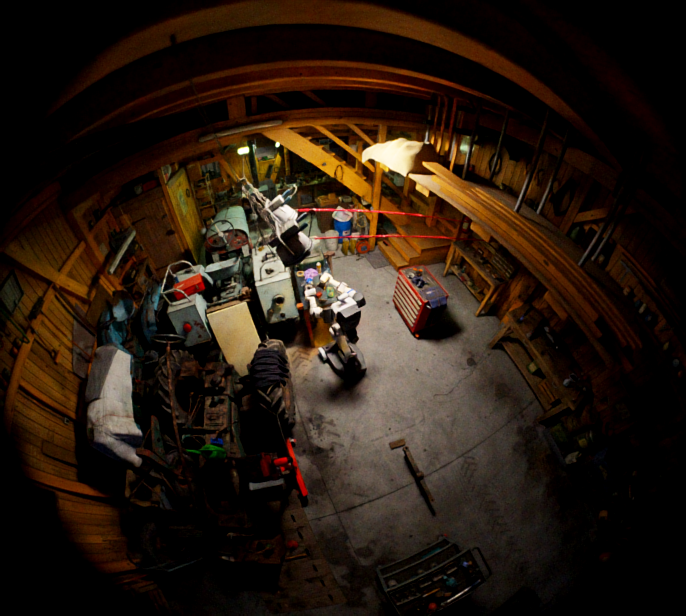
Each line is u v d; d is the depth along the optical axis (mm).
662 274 1045
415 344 3793
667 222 768
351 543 1862
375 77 1428
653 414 1123
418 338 3871
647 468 945
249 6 146
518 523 1795
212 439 1890
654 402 1146
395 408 3093
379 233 5660
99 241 2678
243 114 2274
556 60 277
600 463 1562
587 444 1956
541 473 2237
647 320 1296
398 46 736
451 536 1855
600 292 902
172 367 2192
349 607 1200
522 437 2680
